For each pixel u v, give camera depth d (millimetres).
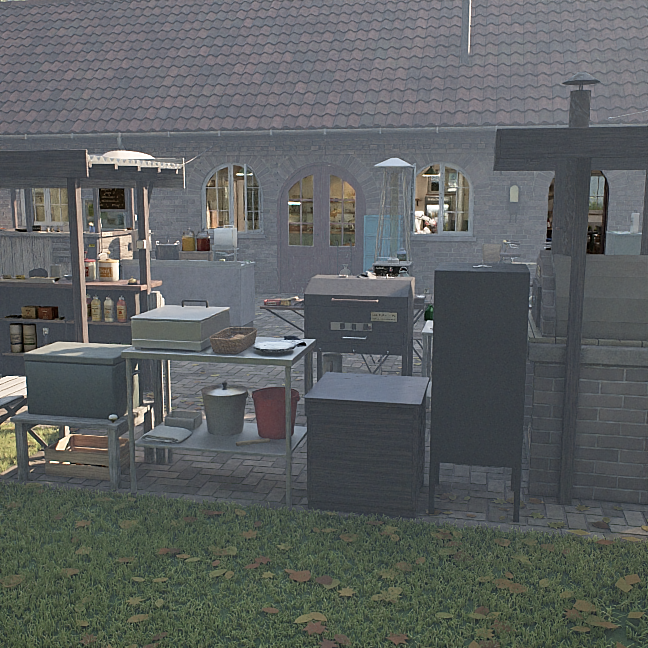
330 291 5735
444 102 12086
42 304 6798
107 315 6529
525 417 5354
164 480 4560
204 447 4252
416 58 13041
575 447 4241
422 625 3012
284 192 12906
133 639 2879
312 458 4069
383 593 3220
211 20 14996
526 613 3109
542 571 3402
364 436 3985
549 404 4234
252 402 6277
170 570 3462
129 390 4261
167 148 13194
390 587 3272
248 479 4576
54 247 9223
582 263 3985
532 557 3536
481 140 11962
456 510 4134
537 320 4497
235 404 4425
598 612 3080
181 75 13762
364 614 3100
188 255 9407
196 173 13156
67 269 9279
